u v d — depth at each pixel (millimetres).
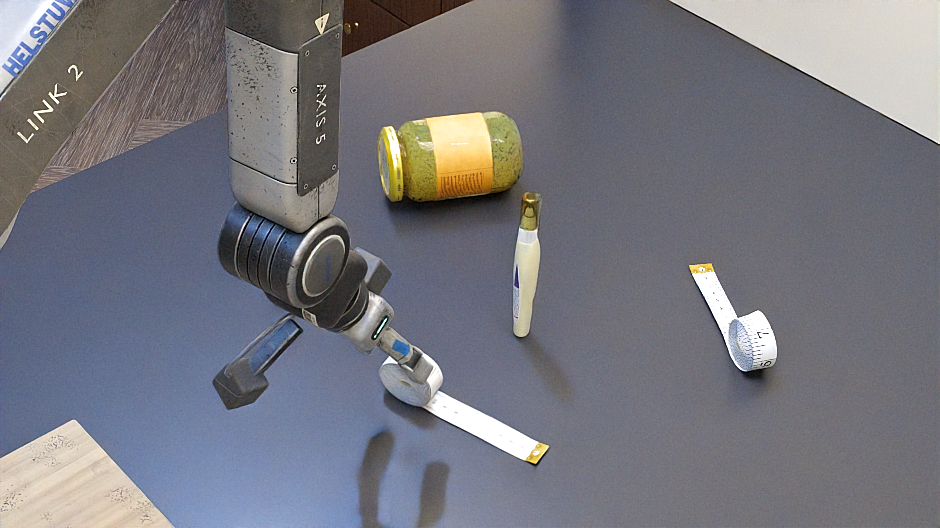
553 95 1419
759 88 1439
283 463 1044
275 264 818
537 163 1332
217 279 1195
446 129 1243
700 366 1134
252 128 778
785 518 1019
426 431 1072
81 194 1276
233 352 1130
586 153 1346
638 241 1250
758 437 1077
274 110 761
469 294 1190
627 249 1241
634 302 1189
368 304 929
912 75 1364
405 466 1045
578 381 1117
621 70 1457
